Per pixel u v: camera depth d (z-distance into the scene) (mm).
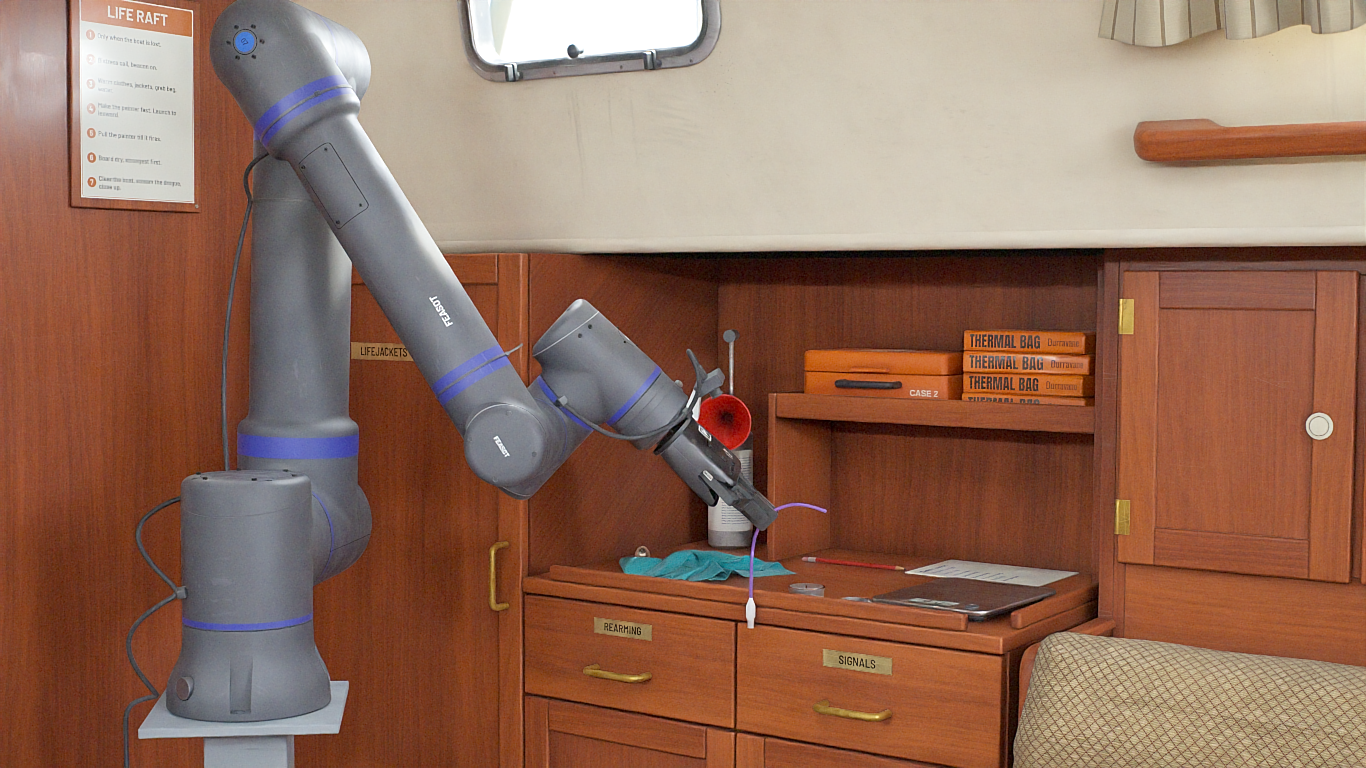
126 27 2588
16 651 2479
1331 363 2080
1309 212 1962
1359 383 2078
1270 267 2133
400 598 2656
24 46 2453
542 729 2498
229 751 2087
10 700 2473
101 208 2573
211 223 2746
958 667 2115
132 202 2610
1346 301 2066
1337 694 1815
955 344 2658
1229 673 1889
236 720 2037
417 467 2623
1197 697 1882
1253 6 1843
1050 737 1954
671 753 2376
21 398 2472
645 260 2728
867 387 2547
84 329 2556
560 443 2138
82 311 2552
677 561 2533
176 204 2679
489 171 2634
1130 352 2223
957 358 2543
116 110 2579
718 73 2363
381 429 2662
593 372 2179
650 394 2189
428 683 2630
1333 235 1951
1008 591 2294
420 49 2653
